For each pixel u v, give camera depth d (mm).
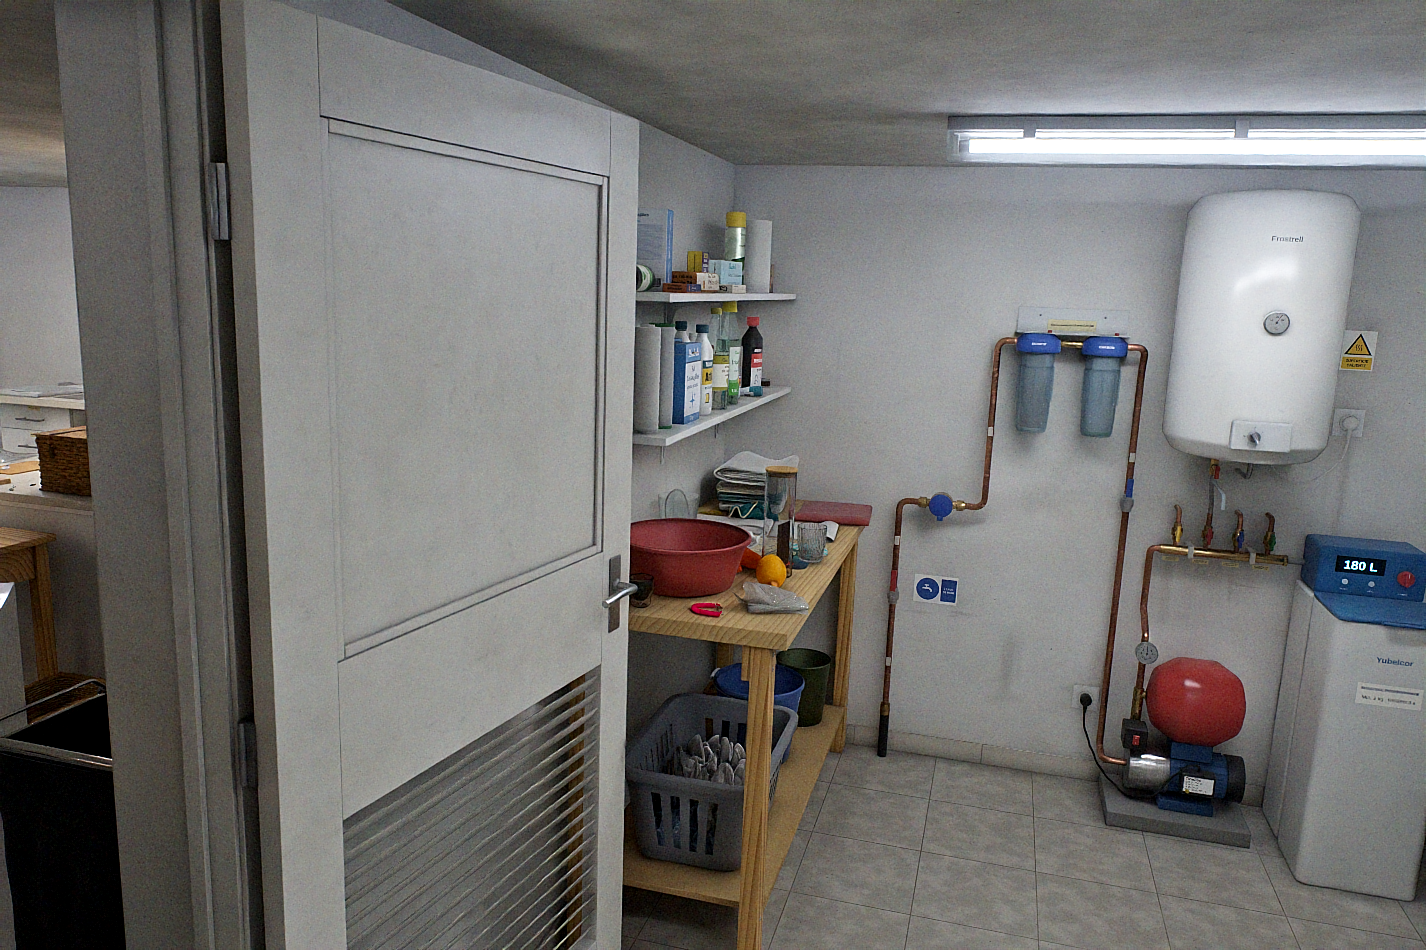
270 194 1241
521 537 1826
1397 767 2831
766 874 2579
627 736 2941
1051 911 2775
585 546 2031
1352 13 1420
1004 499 3459
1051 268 3297
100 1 1232
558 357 1870
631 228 2031
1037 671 3526
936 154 3047
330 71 1304
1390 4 1371
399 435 1512
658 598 2436
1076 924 2722
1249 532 3270
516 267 1725
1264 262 2726
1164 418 3048
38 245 6109
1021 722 3571
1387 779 2843
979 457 3458
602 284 1963
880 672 3679
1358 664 2814
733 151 3163
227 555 1327
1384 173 3007
